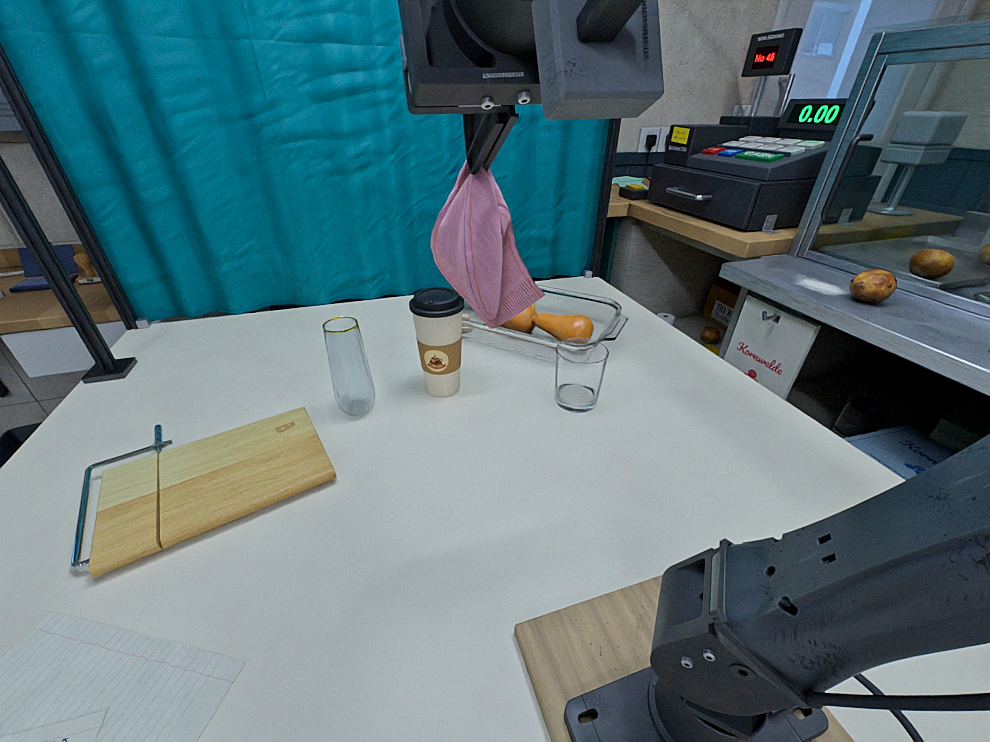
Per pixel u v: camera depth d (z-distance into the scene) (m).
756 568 0.228
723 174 0.995
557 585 0.421
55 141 0.728
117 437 0.602
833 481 0.540
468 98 0.199
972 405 0.966
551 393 0.701
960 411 0.947
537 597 0.410
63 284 0.649
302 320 0.929
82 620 0.389
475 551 0.452
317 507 0.500
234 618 0.392
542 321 0.811
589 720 0.318
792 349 0.818
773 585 0.213
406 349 0.823
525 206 1.053
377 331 0.887
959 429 0.897
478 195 0.290
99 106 0.724
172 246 0.862
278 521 0.483
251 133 0.809
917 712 0.334
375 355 0.802
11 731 0.319
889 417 1.058
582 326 0.772
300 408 0.626
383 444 0.593
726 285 1.470
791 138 1.062
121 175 0.786
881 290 0.684
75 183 0.764
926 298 0.722
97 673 0.353
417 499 0.511
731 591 0.227
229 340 0.849
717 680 0.240
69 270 1.114
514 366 0.772
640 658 0.354
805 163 0.908
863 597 0.178
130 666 0.357
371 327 0.903
